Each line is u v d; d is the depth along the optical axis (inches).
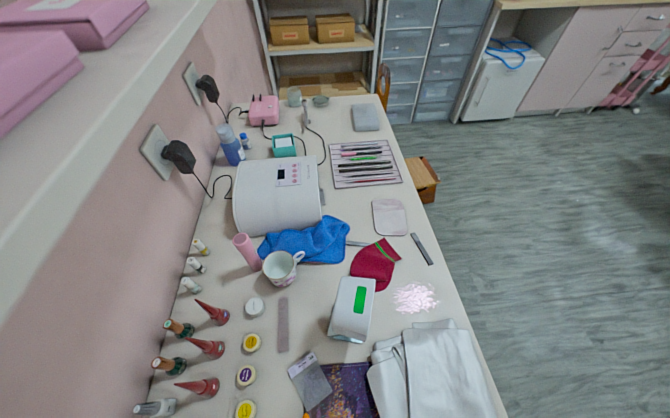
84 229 13.63
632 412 39.25
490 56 72.02
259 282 21.51
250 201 22.44
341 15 65.94
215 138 32.22
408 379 16.44
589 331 46.38
